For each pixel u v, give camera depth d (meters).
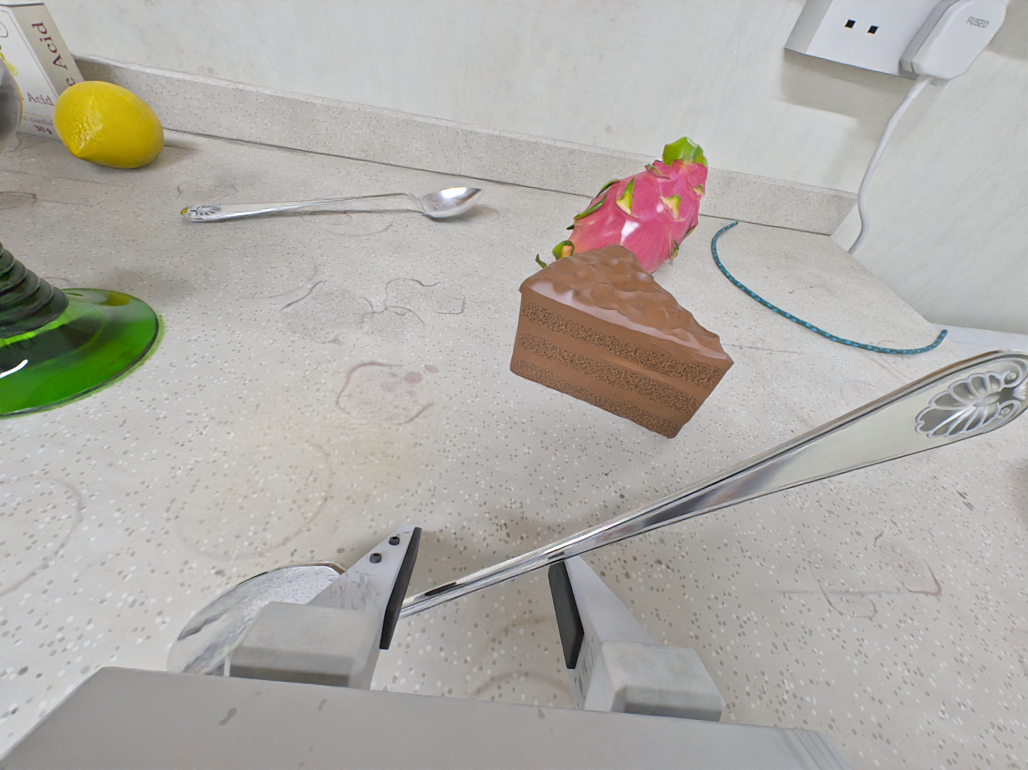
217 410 0.191
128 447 0.172
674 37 0.364
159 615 0.135
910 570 0.195
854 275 0.429
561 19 0.351
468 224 0.361
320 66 0.368
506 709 0.052
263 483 0.171
